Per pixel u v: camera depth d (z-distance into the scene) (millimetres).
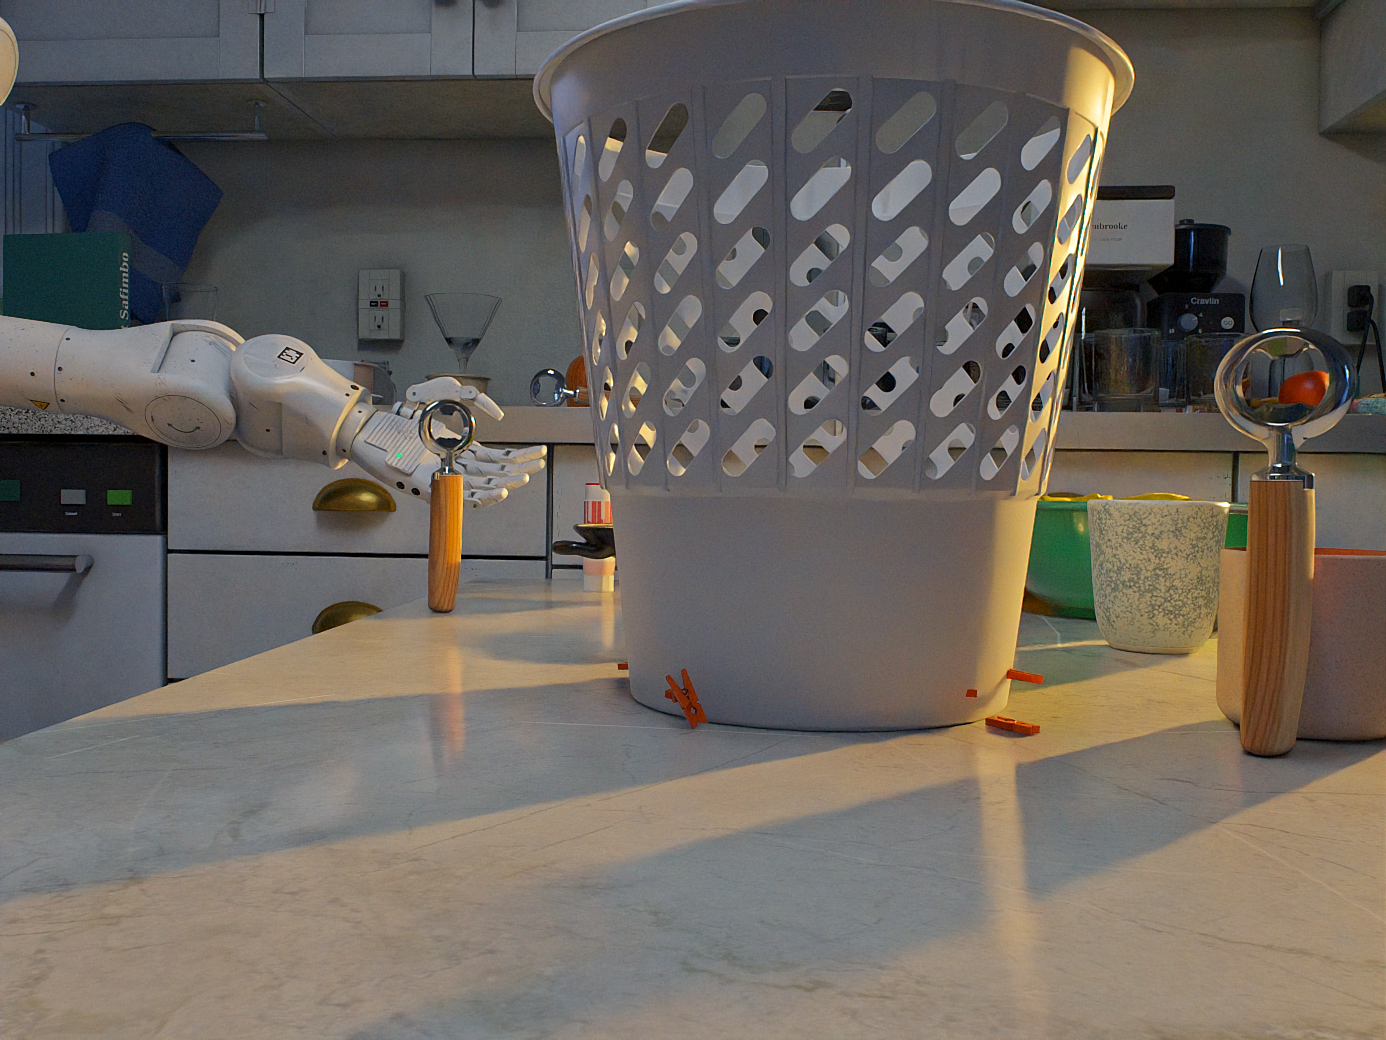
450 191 2113
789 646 538
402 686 648
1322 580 528
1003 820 402
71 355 1096
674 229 528
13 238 1659
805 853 362
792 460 742
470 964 275
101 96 1892
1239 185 2013
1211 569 811
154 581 1553
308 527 1534
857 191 501
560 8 1776
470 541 1519
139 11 1825
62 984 261
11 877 330
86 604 1560
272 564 1539
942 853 364
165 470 1559
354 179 2125
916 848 369
